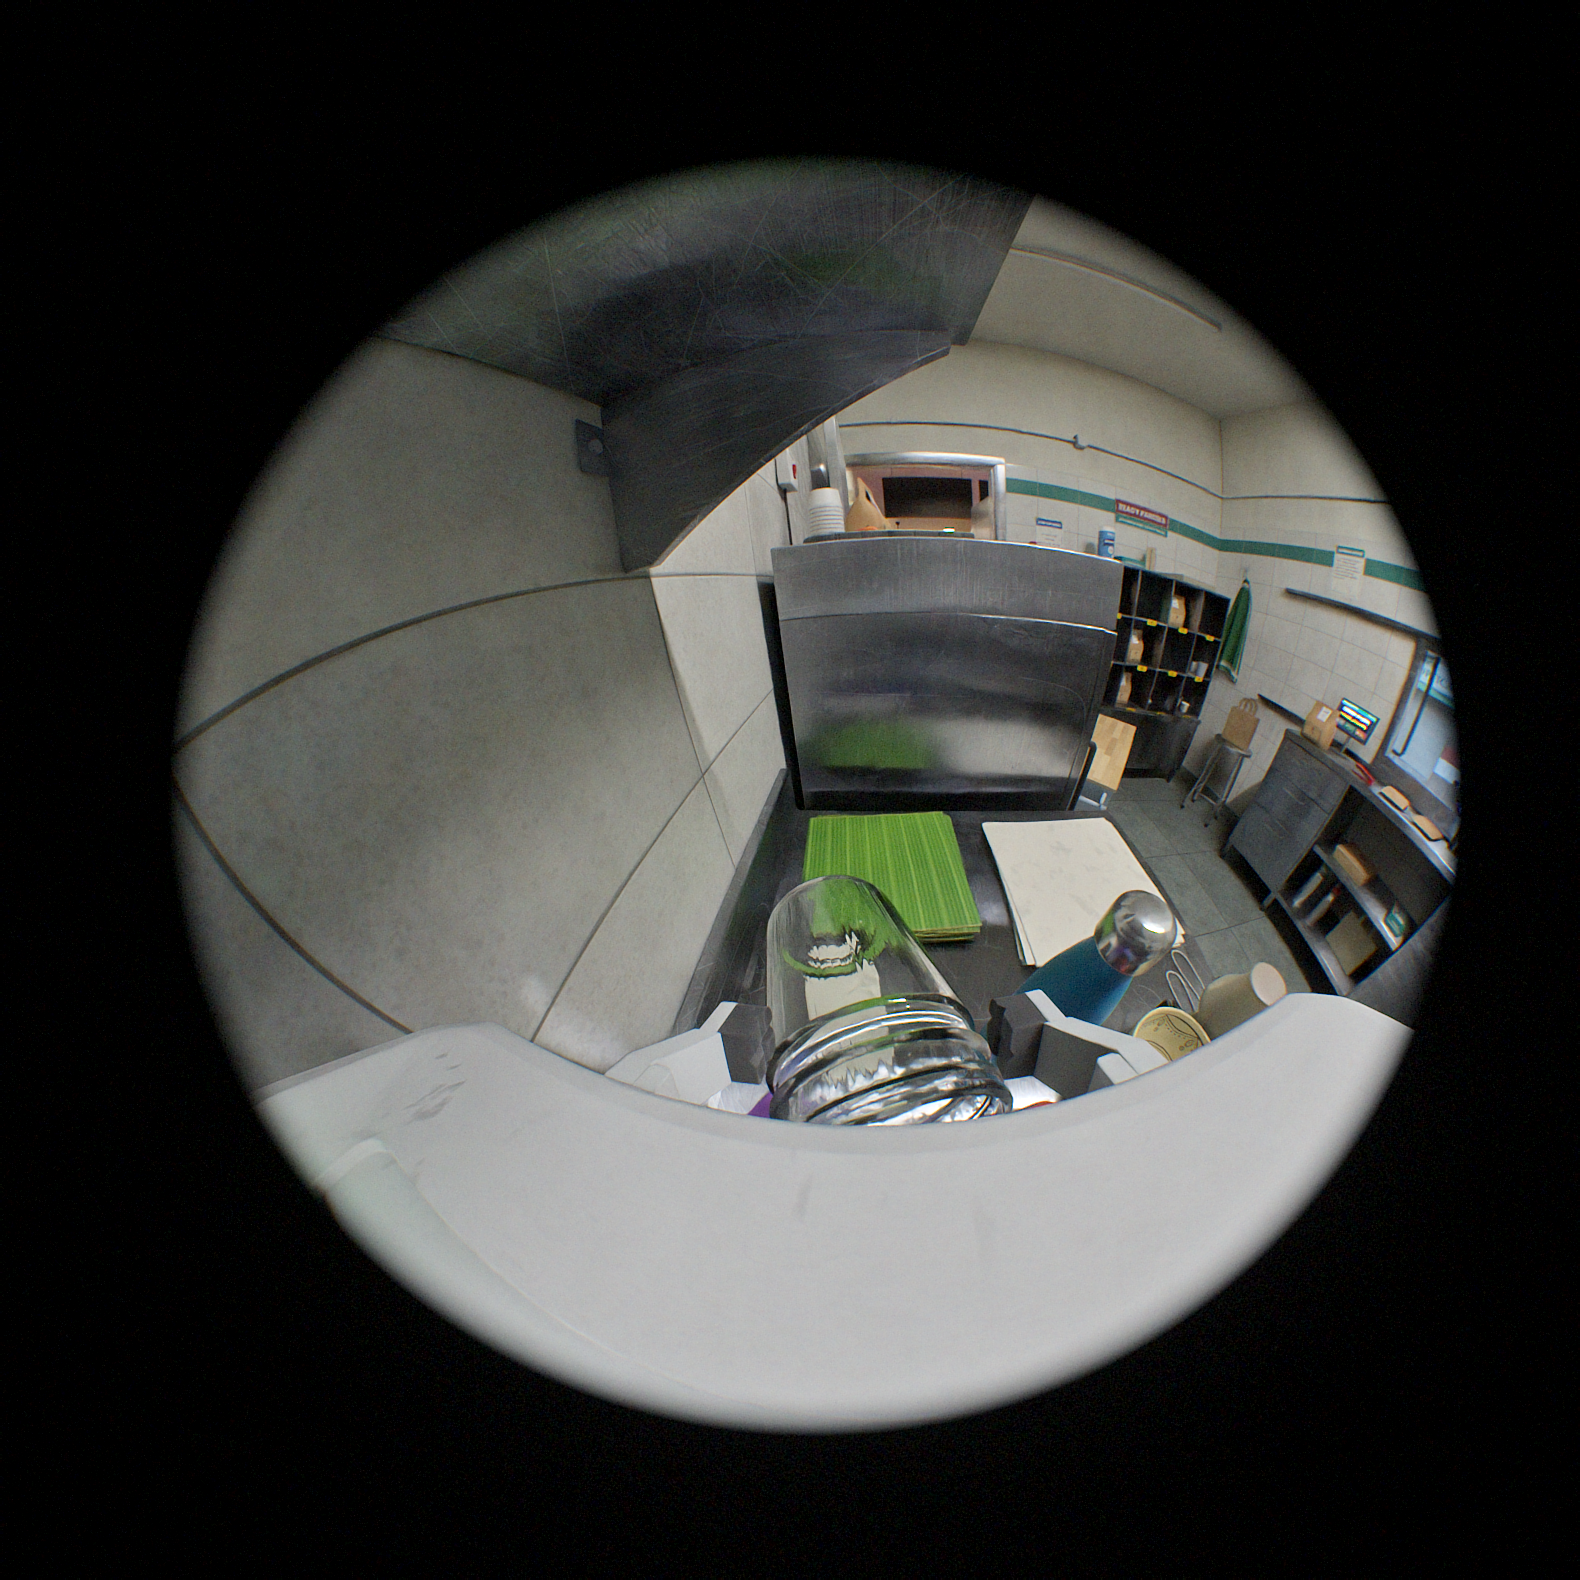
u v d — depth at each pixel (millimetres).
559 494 119
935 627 462
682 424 126
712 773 357
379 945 55
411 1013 60
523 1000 118
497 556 98
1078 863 445
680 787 293
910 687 526
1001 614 430
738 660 418
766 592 518
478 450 62
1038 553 362
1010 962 352
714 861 360
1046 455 1124
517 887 128
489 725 114
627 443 132
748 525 413
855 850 517
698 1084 61
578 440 110
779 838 542
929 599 439
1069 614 402
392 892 65
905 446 1293
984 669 486
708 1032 69
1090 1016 143
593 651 178
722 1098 257
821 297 55
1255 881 957
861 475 3468
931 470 3159
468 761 104
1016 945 369
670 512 163
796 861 549
